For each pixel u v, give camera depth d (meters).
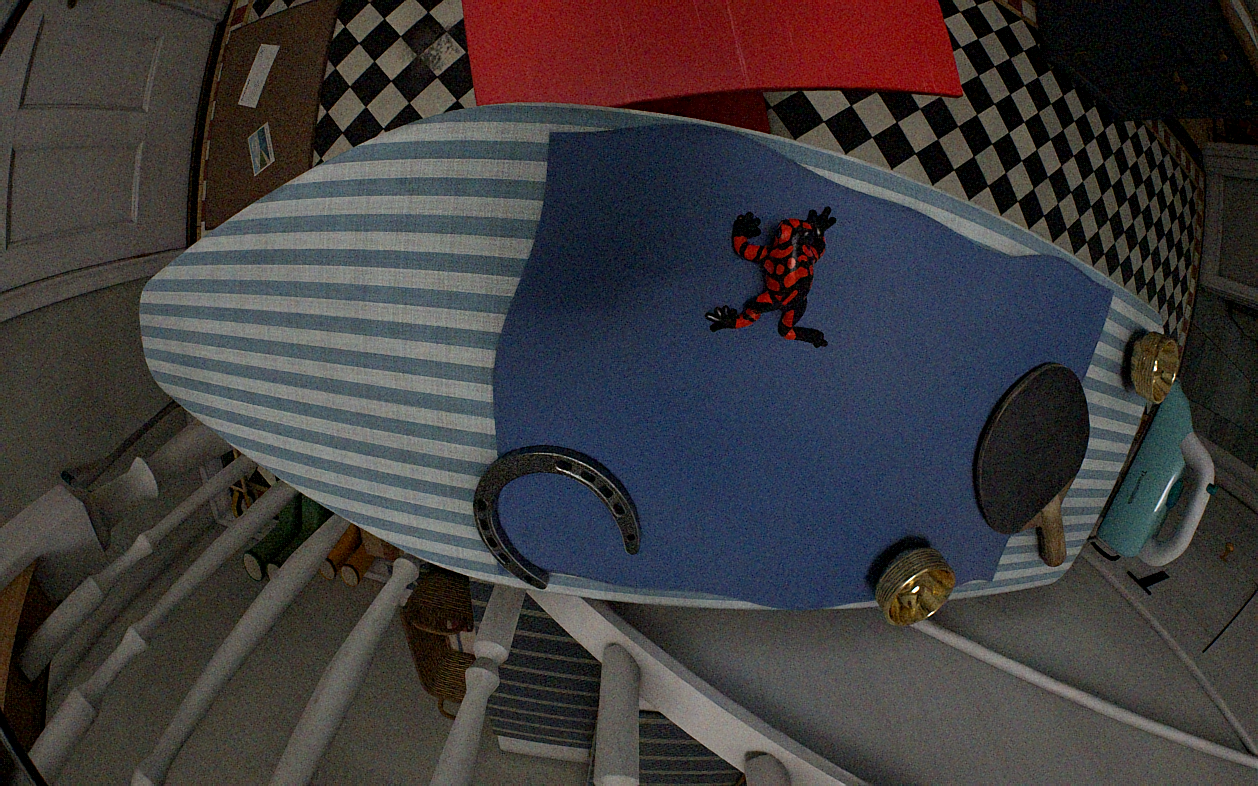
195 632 0.817
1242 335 1.065
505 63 0.281
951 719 0.257
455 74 0.918
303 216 0.243
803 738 0.259
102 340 0.689
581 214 0.249
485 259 0.259
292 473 0.314
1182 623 0.270
